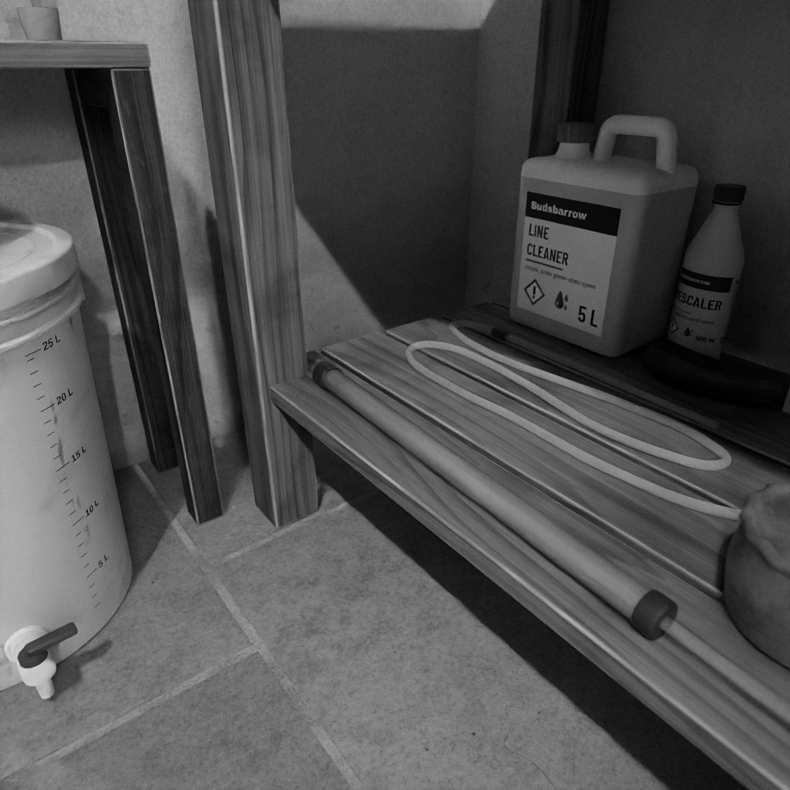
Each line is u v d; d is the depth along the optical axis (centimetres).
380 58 97.2
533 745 57.5
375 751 57.1
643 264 75.6
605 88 90.8
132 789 54.1
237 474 95.6
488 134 110.8
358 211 105.1
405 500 56.7
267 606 72.3
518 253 87.2
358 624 70.0
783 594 37.8
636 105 87.8
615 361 80.7
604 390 73.6
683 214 76.8
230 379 102.4
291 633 68.9
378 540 82.3
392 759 56.4
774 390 66.6
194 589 74.7
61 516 60.5
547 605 44.8
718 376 69.0
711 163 82.0
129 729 59.0
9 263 54.0
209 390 100.8
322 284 106.2
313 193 98.9
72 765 56.0
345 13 91.2
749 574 40.0
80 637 66.5
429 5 98.8
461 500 55.1
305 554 80.0
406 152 106.4
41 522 58.6
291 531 84.4
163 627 69.7
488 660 65.7
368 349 84.3
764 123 75.8
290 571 77.3
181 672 64.5
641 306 78.9
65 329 57.9
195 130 84.9
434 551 80.4
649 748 57.2
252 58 59.7
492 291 121.2
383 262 112.2
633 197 71.2
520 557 48.8
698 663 40.1
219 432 104.9
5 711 60.6
